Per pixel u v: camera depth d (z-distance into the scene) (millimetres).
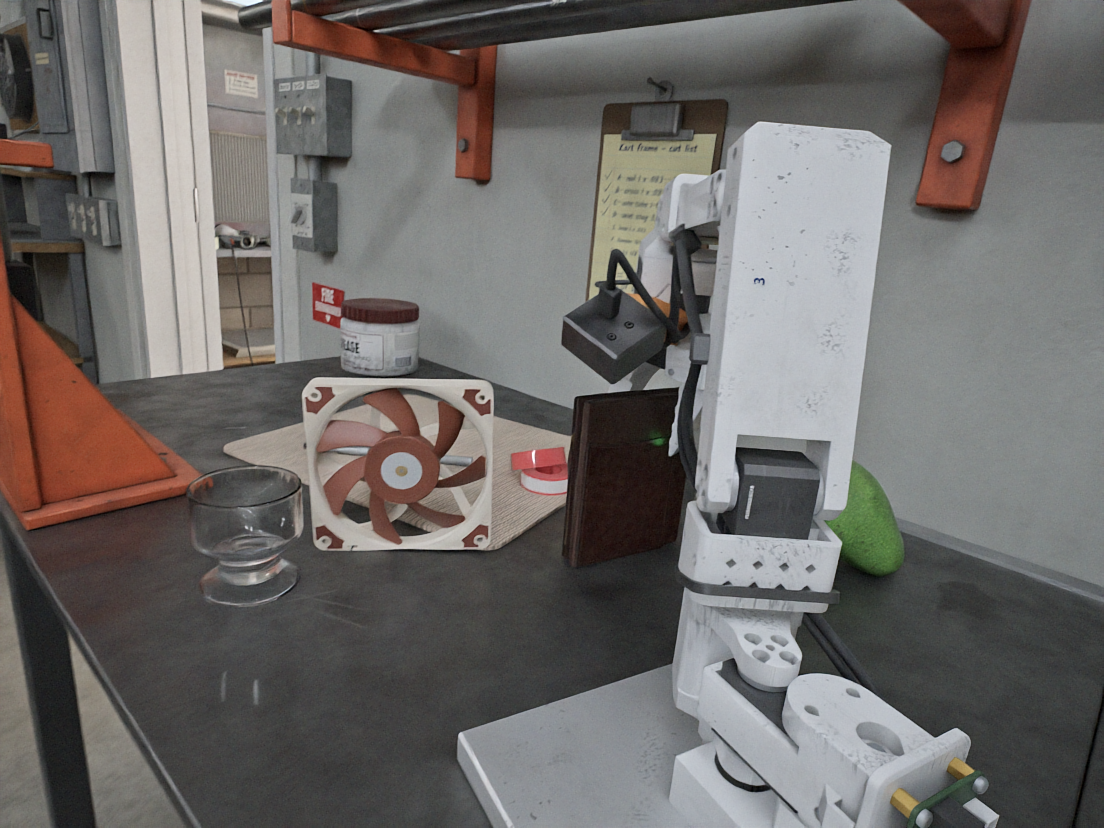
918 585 490
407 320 911
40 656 754
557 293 855
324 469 594
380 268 1108
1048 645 430
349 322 900
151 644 364
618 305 367
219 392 792
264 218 3862
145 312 1929
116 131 1826
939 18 434
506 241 902
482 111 863
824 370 250
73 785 816
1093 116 483
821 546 254
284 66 1196
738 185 243
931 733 346
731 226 249
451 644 384
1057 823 299
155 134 1836
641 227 746
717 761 276
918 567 516
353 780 291
